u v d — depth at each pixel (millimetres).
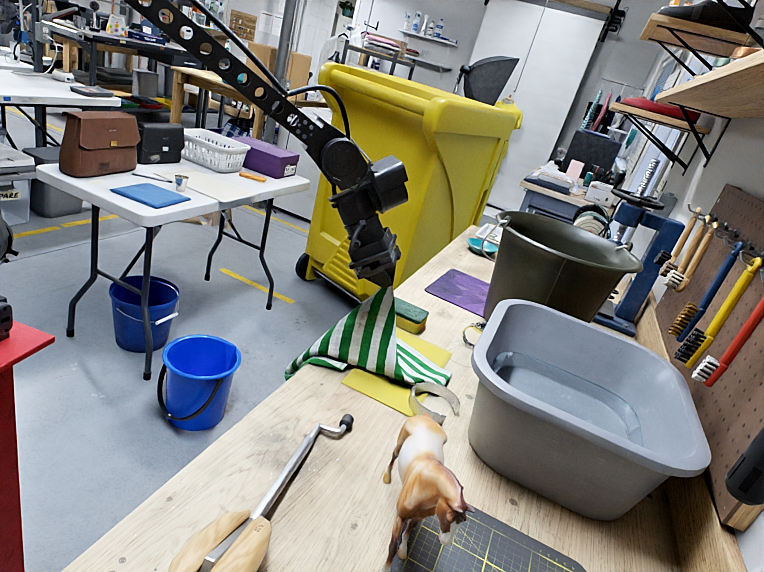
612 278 995
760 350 666
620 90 6014
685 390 766
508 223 1028
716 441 678
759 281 754
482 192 2694
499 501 665
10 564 900
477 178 2619
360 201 772
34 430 1654
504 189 6547
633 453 585
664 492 772
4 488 819
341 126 2719
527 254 1012
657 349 1109
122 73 6359
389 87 2454
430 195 2420
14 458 818
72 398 1820
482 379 658
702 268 1030
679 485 738
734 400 677
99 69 6234
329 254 2926
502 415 668
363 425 730
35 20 3097
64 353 2021
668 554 658
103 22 5118
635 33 5789
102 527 1422
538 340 932
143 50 5107
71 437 1668
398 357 893
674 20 1538
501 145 2603
